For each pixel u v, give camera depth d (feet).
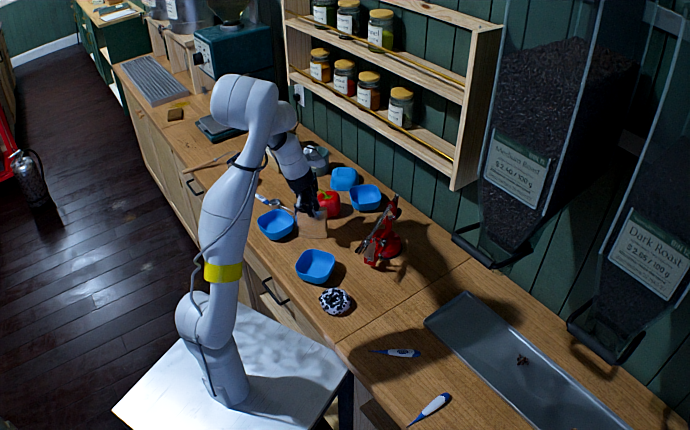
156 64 8.194
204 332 2.643
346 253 4.339
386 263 4.230
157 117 6.604
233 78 2.400
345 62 4.553
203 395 3.381
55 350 6.741
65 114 13.544
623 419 2.900
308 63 5.322
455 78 3.504
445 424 3.012
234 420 3.225
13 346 6.722
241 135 6.087
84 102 14.153
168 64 8.336
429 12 3.479
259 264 4.878
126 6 12.194
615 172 2.743
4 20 16.764
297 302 3.927
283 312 5.876
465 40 3.359
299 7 4.829
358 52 3.985
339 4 4.047
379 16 3.710
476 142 3.520
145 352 6.813
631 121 2.504
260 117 2.391
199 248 7.932
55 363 6.545
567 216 3.226
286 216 4.617
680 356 2.709
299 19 4.812
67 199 9.946
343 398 3.927
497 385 3.218
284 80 6.155
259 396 3.385
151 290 7.817
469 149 3.511
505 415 3.035
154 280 8.002
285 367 3.588
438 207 4.501
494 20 3.055
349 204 4.907
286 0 4.686
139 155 11.320
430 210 4.631
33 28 18.020
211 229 2.526
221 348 2.958
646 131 2.439
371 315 3.773
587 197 3.011
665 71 2.174
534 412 3.024
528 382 3.219
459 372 3.332
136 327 7.185
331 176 5.150
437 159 3.786
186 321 2.693
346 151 5.549
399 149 4.654
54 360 6.588
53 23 18.569
